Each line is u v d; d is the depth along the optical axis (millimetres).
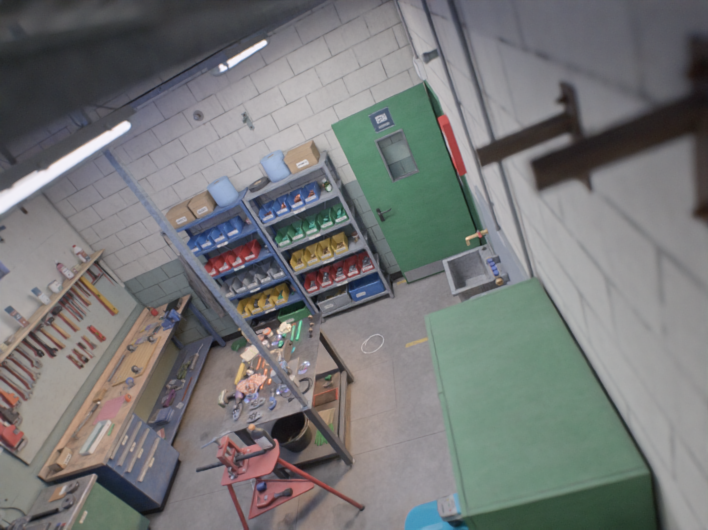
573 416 1158
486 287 3388
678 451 767
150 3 157
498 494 1087
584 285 1012
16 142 262
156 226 5103
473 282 3830
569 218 925
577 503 1047
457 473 1180
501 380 1348
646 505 1054
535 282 1616
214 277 5063
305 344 3750
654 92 430
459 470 1185
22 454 3685
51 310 4438
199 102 4326
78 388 4413
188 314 5836
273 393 3393
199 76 4191
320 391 4181
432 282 5112
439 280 5083
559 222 1024
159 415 4899
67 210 4994
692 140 389
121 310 5327
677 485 845
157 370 5583
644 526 1112
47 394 4086
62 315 4491
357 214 4983
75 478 3824
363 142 4334
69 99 315
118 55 393
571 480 1037
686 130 378
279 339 3983
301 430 3888
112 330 5089
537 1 637
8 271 4207
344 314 5381
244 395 3524
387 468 3467
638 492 1021
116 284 5399
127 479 3829
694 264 479
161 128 4470
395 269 5410
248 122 4428
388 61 4107
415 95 4064
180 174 4746
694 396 610
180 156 4634
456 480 1166
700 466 683
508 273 2696
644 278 638
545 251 1336
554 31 619
